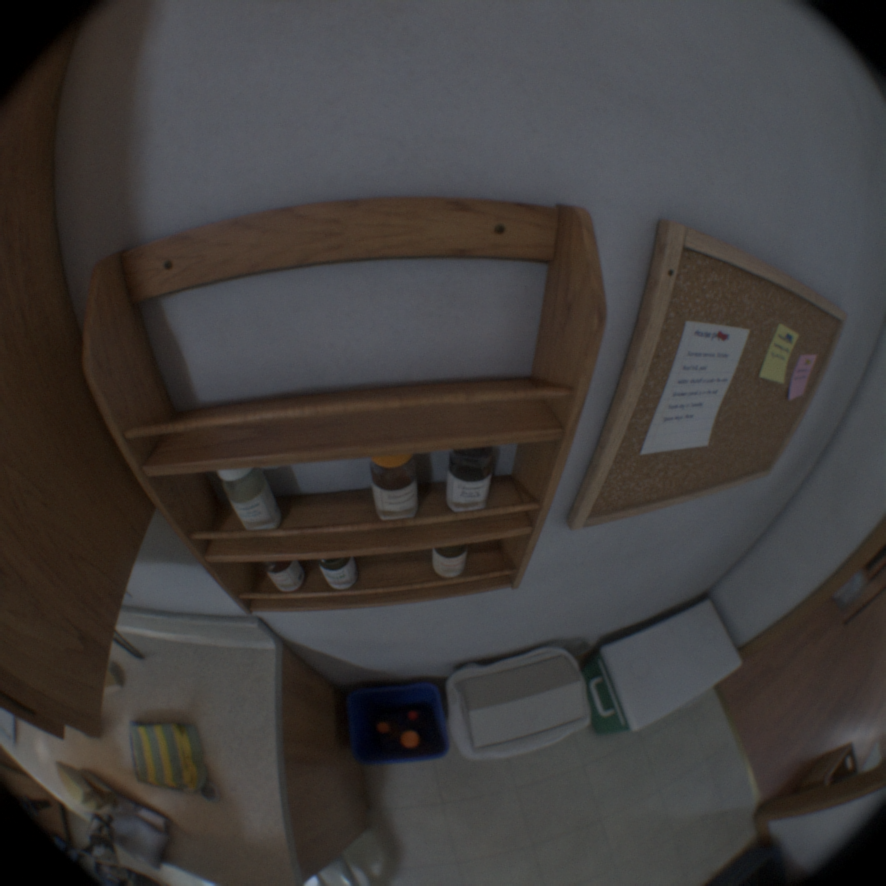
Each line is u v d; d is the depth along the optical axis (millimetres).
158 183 148
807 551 766
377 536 338
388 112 167
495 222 224
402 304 266
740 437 473
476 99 168
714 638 1029
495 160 203
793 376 407
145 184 143
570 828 723
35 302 119
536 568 600
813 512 757
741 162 197
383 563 455
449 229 223
